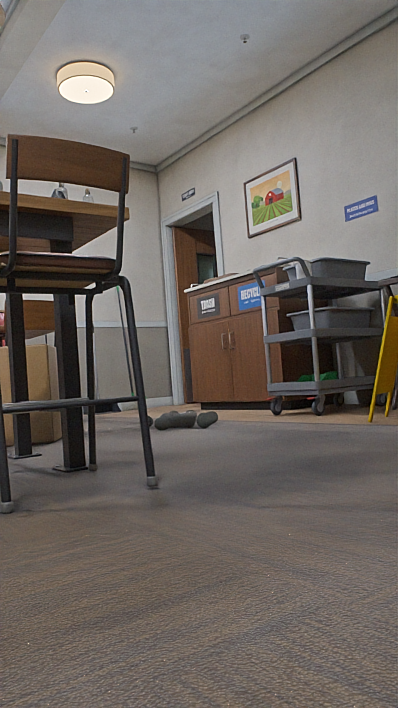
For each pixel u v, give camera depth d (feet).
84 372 18.520
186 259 20.637
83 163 4.574
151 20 12.199
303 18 12.498
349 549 2.806
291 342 12.279
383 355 8.886
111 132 17.664
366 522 3.269
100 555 3.016
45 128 17.009
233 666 1.748
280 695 1.565
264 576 2.524
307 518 3.465
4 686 1.711
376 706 1.472
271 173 15.833
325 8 12.181
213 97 15.901
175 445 7.866
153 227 20.581
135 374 5.087
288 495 4.155
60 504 4.419
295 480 4.706
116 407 18.443
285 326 13.371
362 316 12.249
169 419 10.573
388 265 12.844
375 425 8.462
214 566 2.711
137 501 4.336
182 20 12.282
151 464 4.965
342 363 14.052
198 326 15.895
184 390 20.173
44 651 1.934
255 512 3.719
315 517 3.474
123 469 6.008
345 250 13.845
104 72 13.775
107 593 2.452
